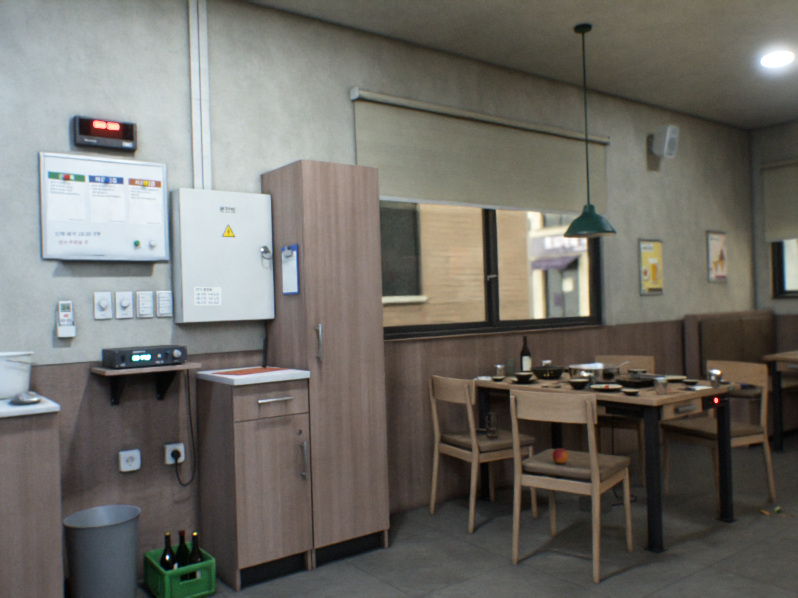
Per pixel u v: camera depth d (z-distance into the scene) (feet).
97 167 9.919
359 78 12.738
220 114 11.098
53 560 7.788
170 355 9.662
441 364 13.770
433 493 12.889
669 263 18.706
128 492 10.112
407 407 13.233
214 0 11.081
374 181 11.122
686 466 15.880
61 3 9.718
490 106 14.757
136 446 10.195
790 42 14.083
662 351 18.412
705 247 19.828
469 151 14.288
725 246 20.453
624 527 11.815
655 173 18.404
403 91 13.350
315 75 12.176
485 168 14.548
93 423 9.845
